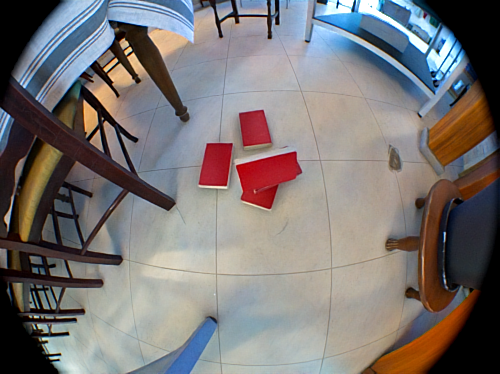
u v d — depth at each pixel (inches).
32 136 4.21
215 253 20.67
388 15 77.13
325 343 14.63
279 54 32.58
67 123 7.62
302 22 41.25
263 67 31.01
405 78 28.44
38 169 6.36
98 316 17.93
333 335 14.90
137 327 17.51
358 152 22.66
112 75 44.33
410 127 23.00
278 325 16.72
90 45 6.33
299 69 29.96
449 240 7.56
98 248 22.45
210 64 33.61
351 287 16.95
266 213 21.58
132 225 23.09
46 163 6.48
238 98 28.34
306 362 13.84
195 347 10.64
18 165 5.23
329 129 24.42
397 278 15.69
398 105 25.05
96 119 34.86
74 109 9.25
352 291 16.73
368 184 20.95
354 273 17.52
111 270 20.98
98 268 21.22
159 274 20.35
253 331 16.77
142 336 16.92
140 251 21.65
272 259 19.70
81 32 4.60
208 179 22.76
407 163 20.89
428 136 19.43
